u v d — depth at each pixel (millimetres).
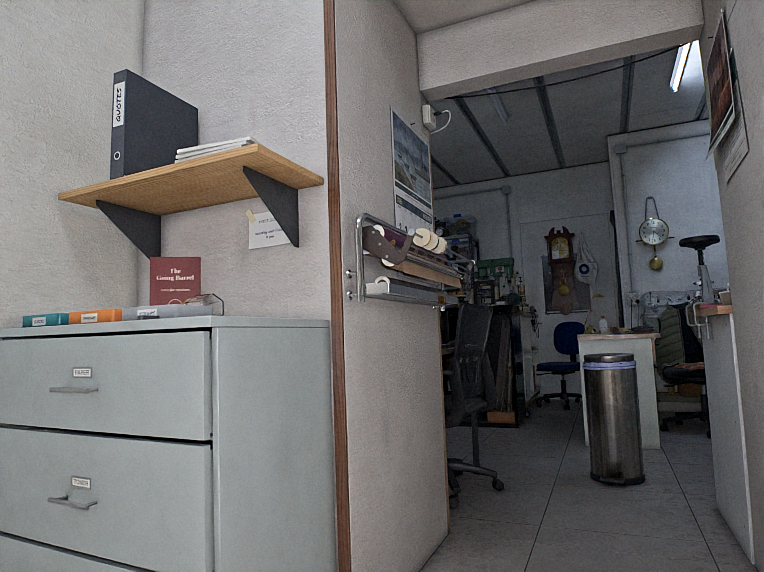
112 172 1341
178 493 945
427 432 1871
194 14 1686
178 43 1707
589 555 1749
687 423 4033
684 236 4667
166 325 992
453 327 4861
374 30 1704
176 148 1512
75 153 1518
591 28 1834
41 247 1402
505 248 6205
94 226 1561
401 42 1950
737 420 1689
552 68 1960
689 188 4679
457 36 2057
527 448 3438
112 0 1675
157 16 1766
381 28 1765
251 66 1557
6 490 1177
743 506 1676
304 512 1174
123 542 997
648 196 4824
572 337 5517
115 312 1162
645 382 3294
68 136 1500
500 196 6283
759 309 1380
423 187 2042
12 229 1333
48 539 1097
